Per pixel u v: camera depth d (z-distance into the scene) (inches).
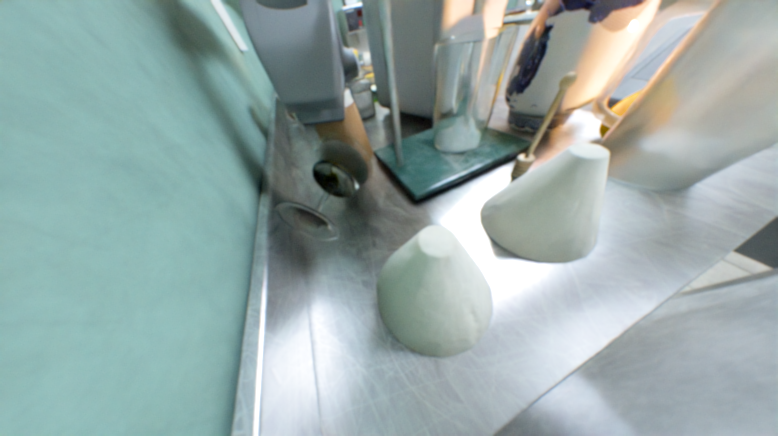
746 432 4.48
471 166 9.60
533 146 8.13
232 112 9.66
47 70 2.97
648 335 10.35
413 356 5.13
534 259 6.28
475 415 4.20
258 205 7.81
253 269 5.28
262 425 3.10
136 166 3.64
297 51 6.13
